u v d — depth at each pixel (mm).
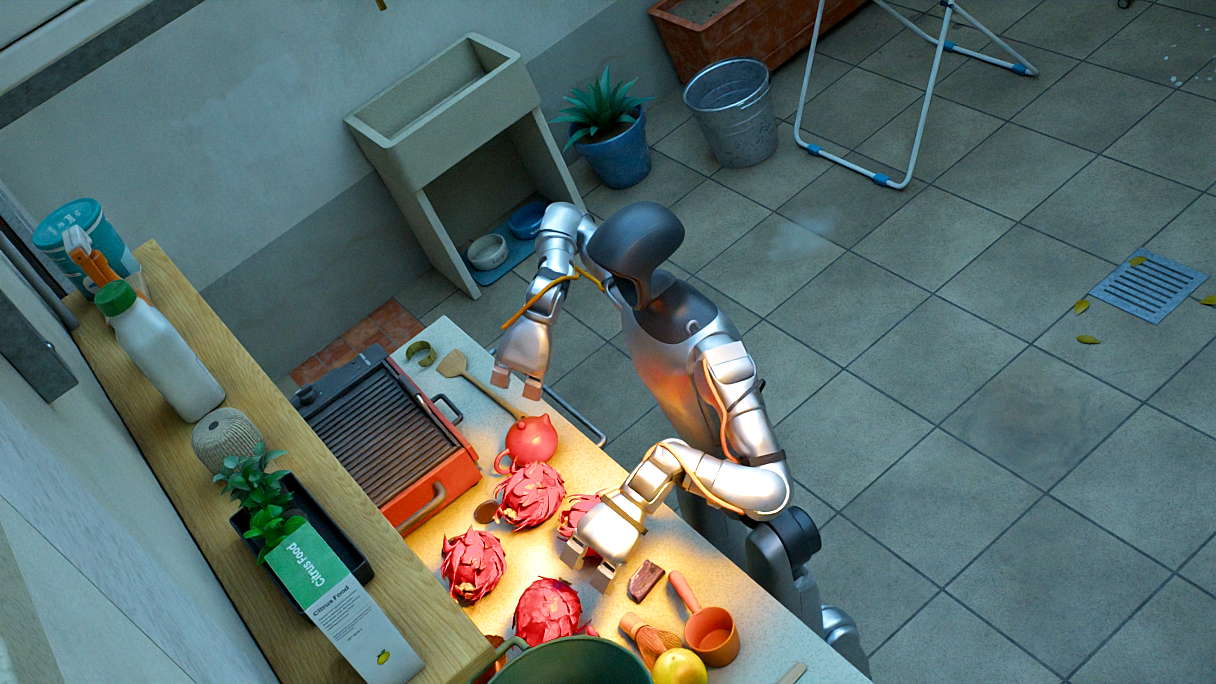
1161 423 2878
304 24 3729
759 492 1782
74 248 1678
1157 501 2742
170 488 1618
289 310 4083
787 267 3691
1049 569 2716
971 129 3849
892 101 4085
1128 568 2655
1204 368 2944
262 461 1442
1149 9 3966
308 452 1574
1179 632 2520
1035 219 3481
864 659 2390
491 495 2197
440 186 4208
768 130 4048
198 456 1555
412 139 3700
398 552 1399
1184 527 2677
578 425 3524
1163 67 3747
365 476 2209
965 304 3346
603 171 4200
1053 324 3194
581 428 3511
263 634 1381
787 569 2129
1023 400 3058
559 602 1868
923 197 3704
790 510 2164
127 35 1144
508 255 4204
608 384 3600
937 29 4285
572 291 3957
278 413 1651
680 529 2000
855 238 3679
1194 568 2604
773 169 4047
